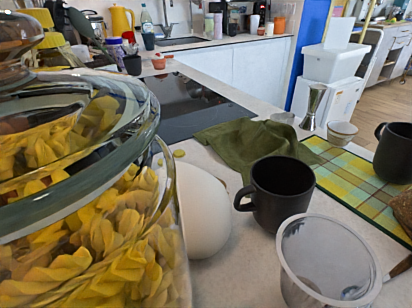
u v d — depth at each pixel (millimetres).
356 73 2863
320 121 2169
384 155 408
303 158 500
